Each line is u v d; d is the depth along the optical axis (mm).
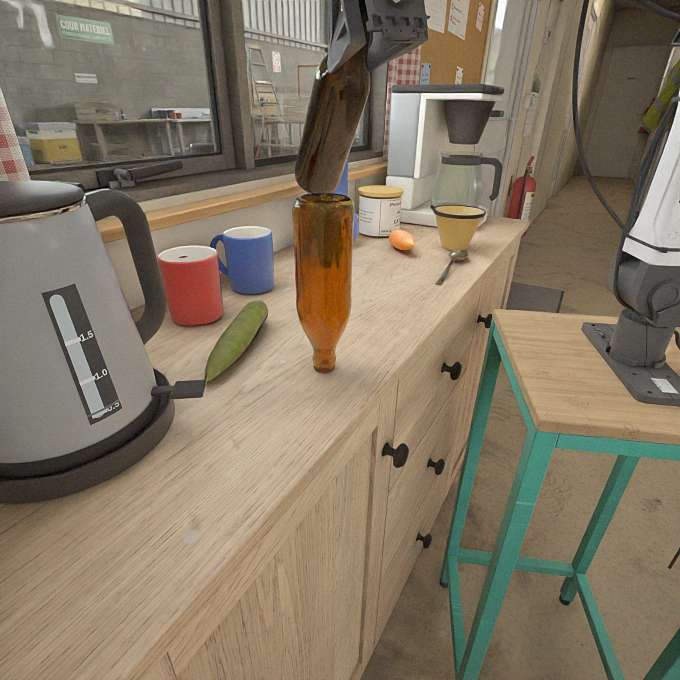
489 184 2683
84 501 337
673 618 1028
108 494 343
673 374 543
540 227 4421
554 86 3594
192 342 564
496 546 607
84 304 320
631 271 523
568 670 930
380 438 564
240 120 795
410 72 1168
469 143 1052
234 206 716
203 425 418
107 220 575
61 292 304
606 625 1012
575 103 439
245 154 822
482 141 2245
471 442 854
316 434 409
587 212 5097
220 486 351
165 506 333
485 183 2587
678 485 1394
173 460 376
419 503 918
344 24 449
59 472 343
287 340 572
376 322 623
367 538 653
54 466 336
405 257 895
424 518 1023
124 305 368
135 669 241
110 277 349
